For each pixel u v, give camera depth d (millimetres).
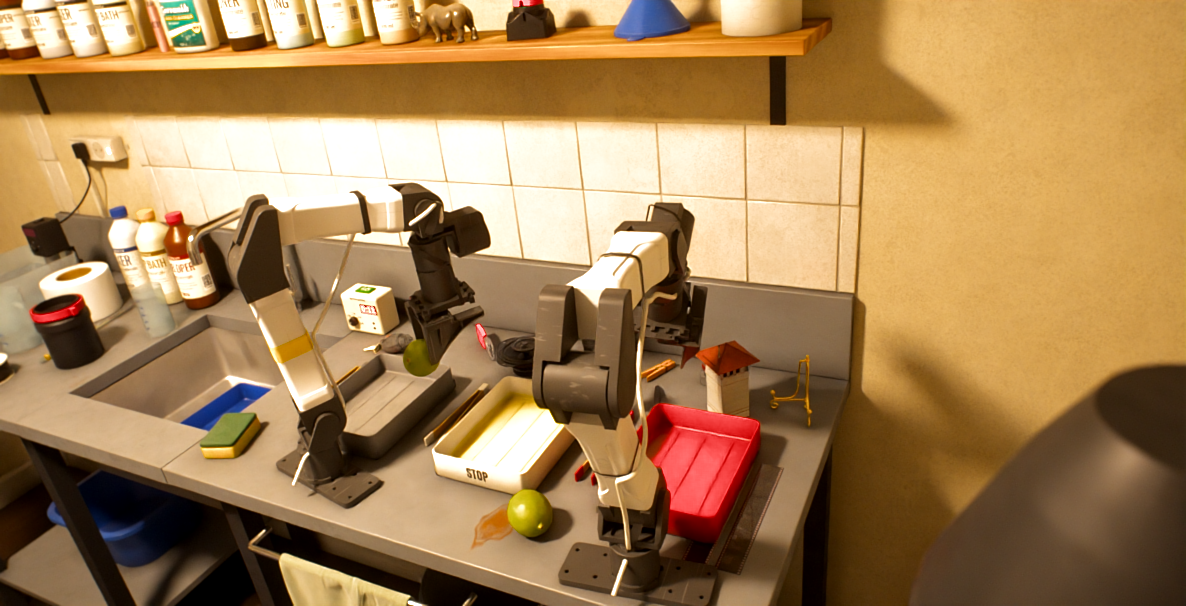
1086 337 1206
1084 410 229
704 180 1359
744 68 1249
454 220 1238
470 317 1296
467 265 1658
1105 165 1093
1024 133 1119
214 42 1596
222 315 1909
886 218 1258
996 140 1138
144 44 1816
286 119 1719
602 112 1391
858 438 1462
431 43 1341
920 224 1239
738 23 1082
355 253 1789
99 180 2130
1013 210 1171
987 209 1186
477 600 1804
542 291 799
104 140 1983
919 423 1394
